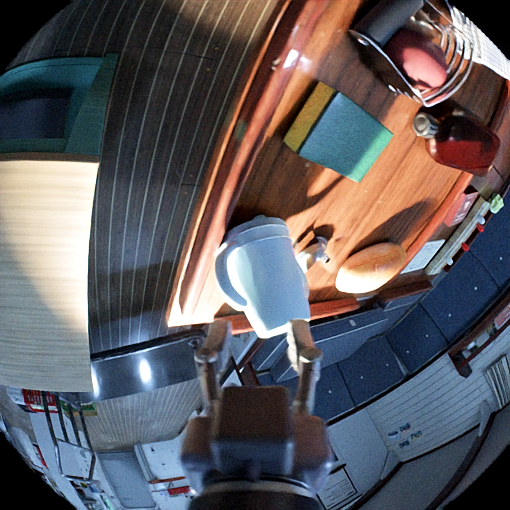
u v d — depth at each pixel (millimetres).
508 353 1440
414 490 1330
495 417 1338
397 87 237
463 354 1823
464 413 1689
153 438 4580
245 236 304
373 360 2152
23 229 239
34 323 340
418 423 2088
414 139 343
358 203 399
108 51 634
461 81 197
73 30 496
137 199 1095
